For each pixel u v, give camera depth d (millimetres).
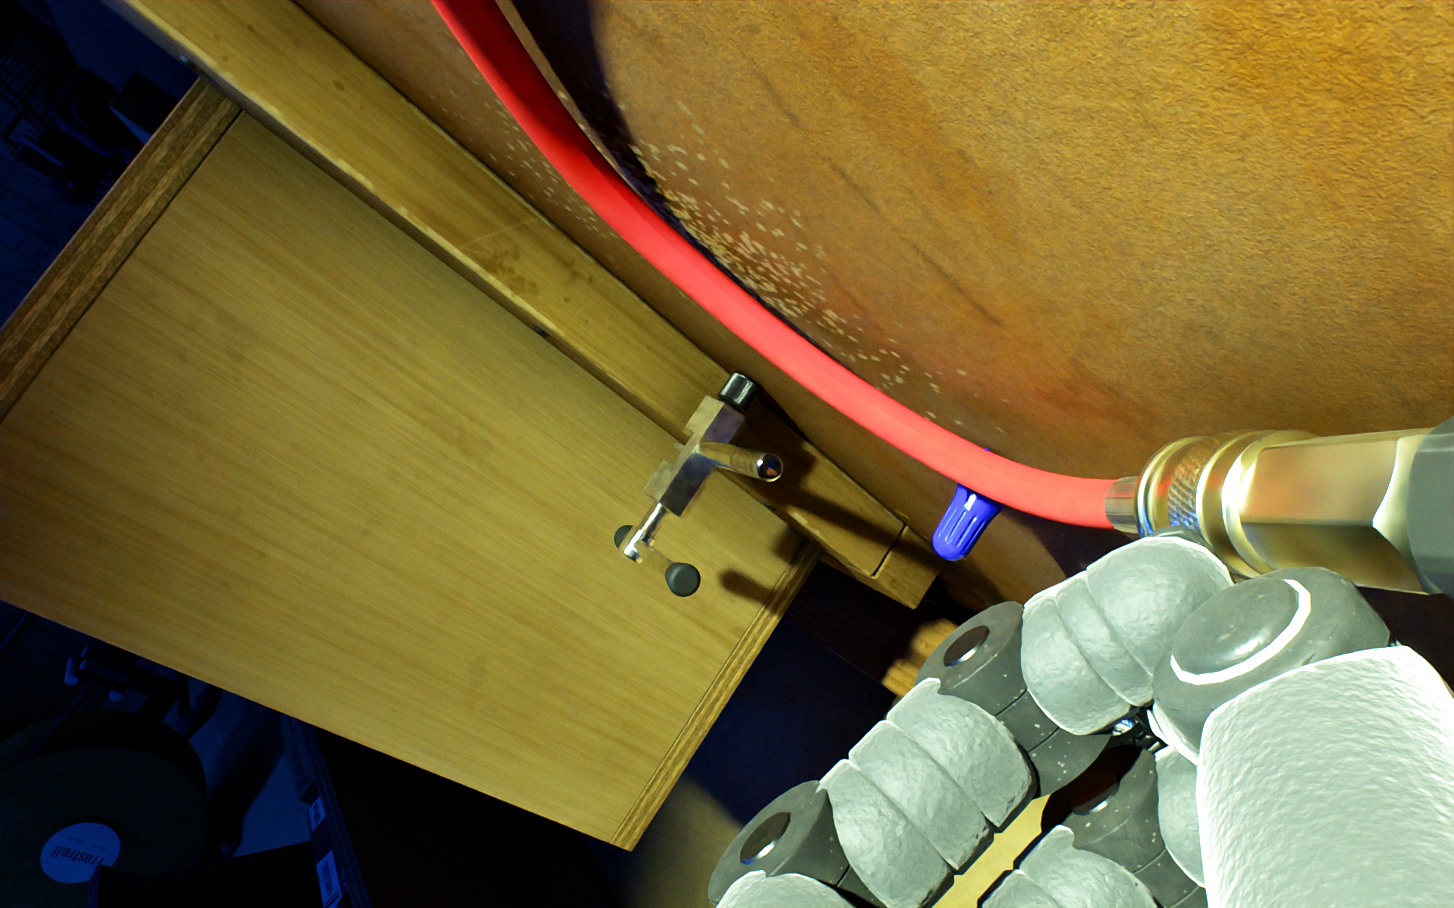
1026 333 225
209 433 397
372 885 799
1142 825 136
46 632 2925
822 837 129
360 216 408
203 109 370
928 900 131
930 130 172
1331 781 86
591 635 514
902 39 153
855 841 130
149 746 1566
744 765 880
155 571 398
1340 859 78
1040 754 136
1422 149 113
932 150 178
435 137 372
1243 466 173
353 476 431
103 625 392
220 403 396
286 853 1156
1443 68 103
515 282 402
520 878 978
